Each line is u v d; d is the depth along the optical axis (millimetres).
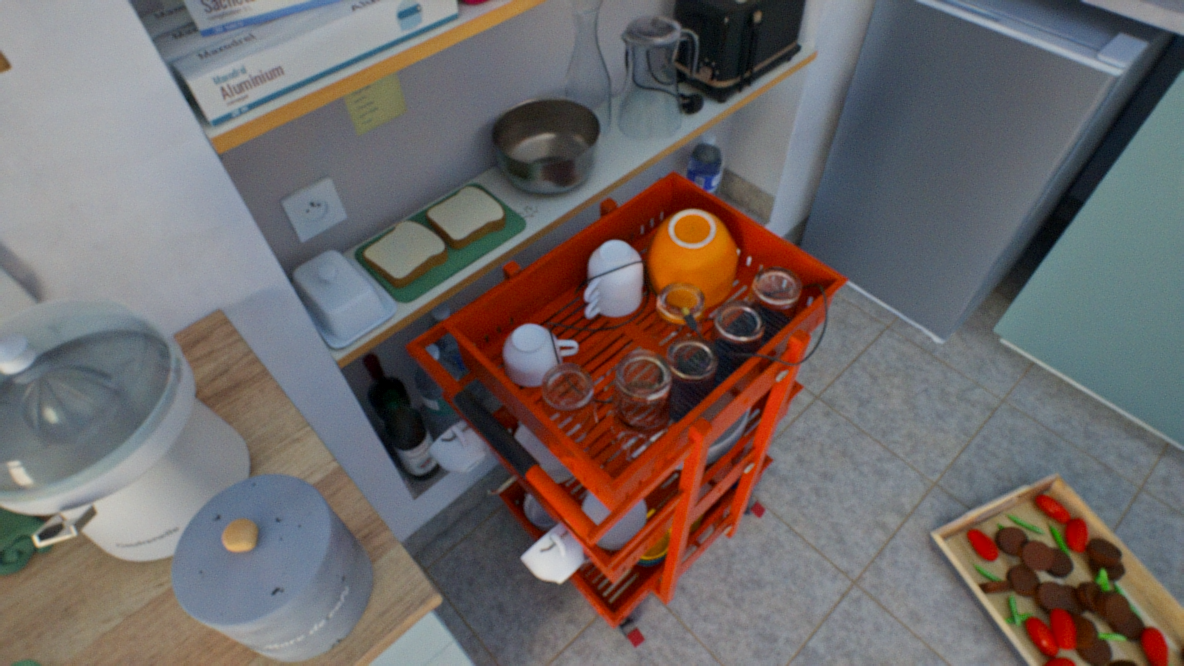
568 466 895
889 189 1676
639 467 796
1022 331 1711
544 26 1145
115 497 532
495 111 1179
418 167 1132
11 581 613
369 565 600
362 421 1130
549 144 1262
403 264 1060
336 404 1060
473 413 865
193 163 692
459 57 1062
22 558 606
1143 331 1485
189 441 575
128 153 644
